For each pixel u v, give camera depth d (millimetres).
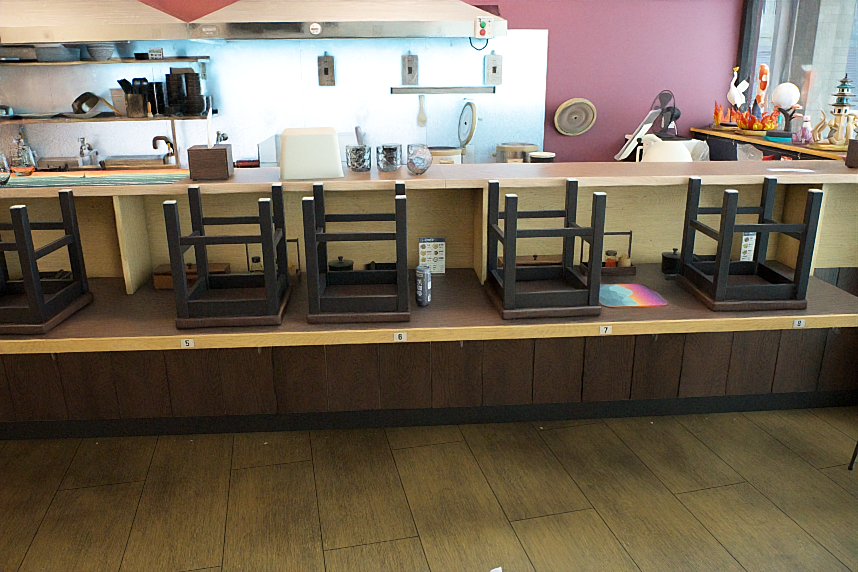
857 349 2938
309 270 2053
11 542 2175
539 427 2890
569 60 4324
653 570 2046
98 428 2809
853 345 2930
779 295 2190
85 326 2095
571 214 2341
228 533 2229
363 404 2853
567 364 2860
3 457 2669
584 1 4218
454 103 4357
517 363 2843
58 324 2113
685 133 4521
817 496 2388
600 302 2269
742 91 4185
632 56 4342
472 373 2843
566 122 4378
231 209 2562
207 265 2324
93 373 2728
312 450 2725
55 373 2717
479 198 2468
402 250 2048
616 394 2922
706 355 2893
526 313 2125
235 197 2549
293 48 4187
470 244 2669
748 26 4272
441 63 4275
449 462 2636
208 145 2357
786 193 2683
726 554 2108
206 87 4222
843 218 2743
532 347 2825
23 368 2701
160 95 4119
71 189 2210
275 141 4348
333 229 2613
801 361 2936
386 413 2877
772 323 2132
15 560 2093
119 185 2267
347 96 4299
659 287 2434
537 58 4305
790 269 2644
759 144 3725
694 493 2421
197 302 2062
